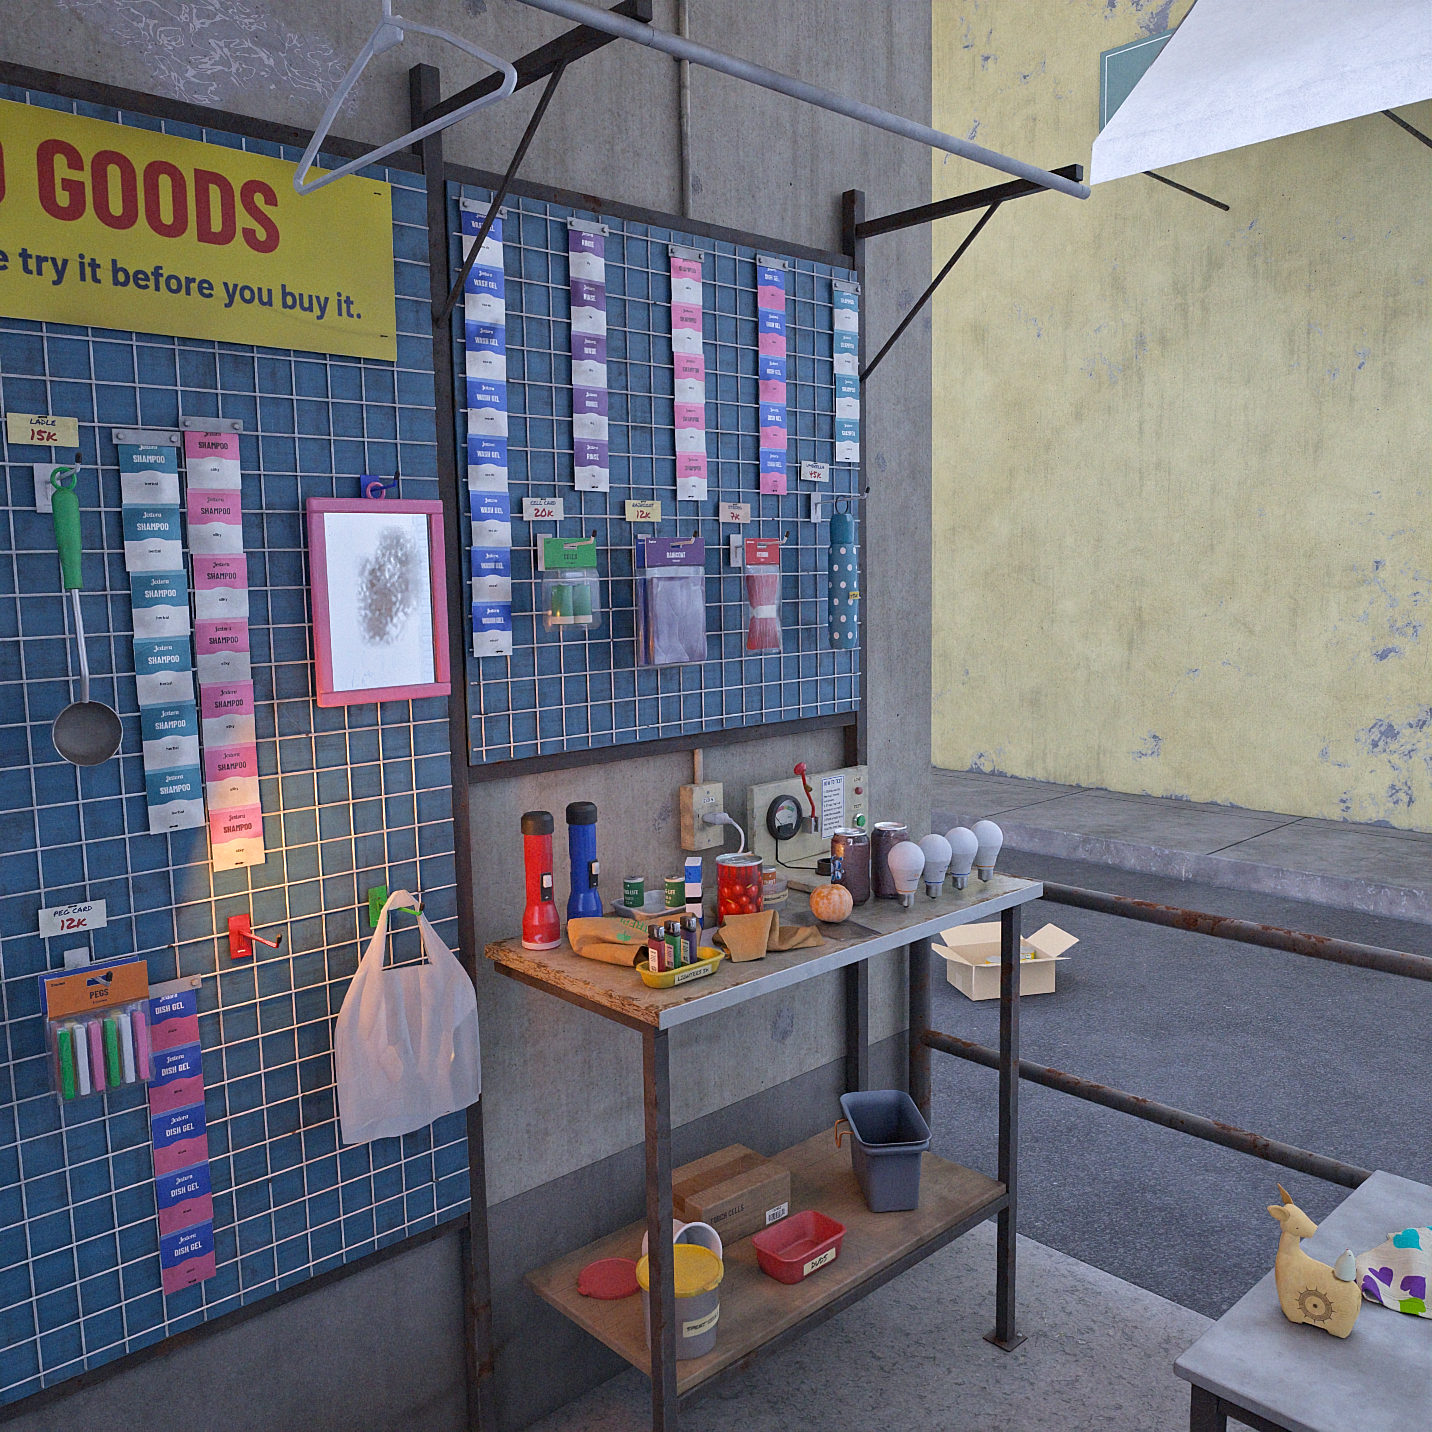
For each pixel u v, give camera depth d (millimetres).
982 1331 2316
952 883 2120
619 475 2004
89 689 1481
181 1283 1600
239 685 1597
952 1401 2123
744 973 1723
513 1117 2011
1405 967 1923
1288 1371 1337
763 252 2186
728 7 2149
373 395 1702
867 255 2443
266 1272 1689
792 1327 1856
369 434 1703
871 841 2097
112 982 1437
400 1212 1827
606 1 1973
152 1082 1556
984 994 4073
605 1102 2143
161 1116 1568
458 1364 1973
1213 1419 1347
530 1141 2039
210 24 1561
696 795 2188
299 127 1650
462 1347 1976
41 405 1422
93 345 1455
